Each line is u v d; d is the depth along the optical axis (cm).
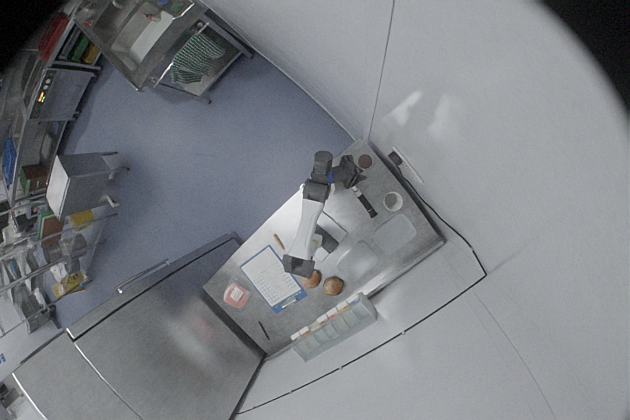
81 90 175.7
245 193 210.7
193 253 165.1
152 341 105.8
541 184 15.9
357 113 77.1
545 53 5.5
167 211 233.9
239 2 43.9
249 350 152.8
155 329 110.9
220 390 119.0
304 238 76.6
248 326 151.6
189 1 79.2
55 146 212.7
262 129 186.3
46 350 61.1
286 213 120.3
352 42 28.0
